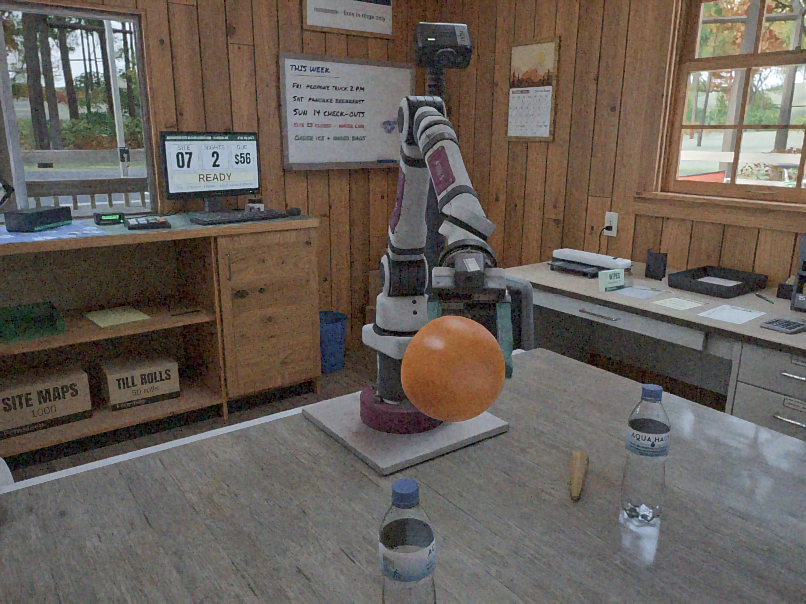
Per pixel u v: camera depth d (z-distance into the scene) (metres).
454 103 3.829
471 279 0.684
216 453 1.149
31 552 0.875
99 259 2.997
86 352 3.052
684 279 2.449
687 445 1.195
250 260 2.884
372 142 3.772
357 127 3.688
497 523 0.951
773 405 1.937
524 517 0.966
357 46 3.590
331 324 3.494
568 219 3.288
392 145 3.863
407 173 1.041
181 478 1.065
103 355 3.103
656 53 2.754
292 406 3.158
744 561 0.872
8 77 2.685
